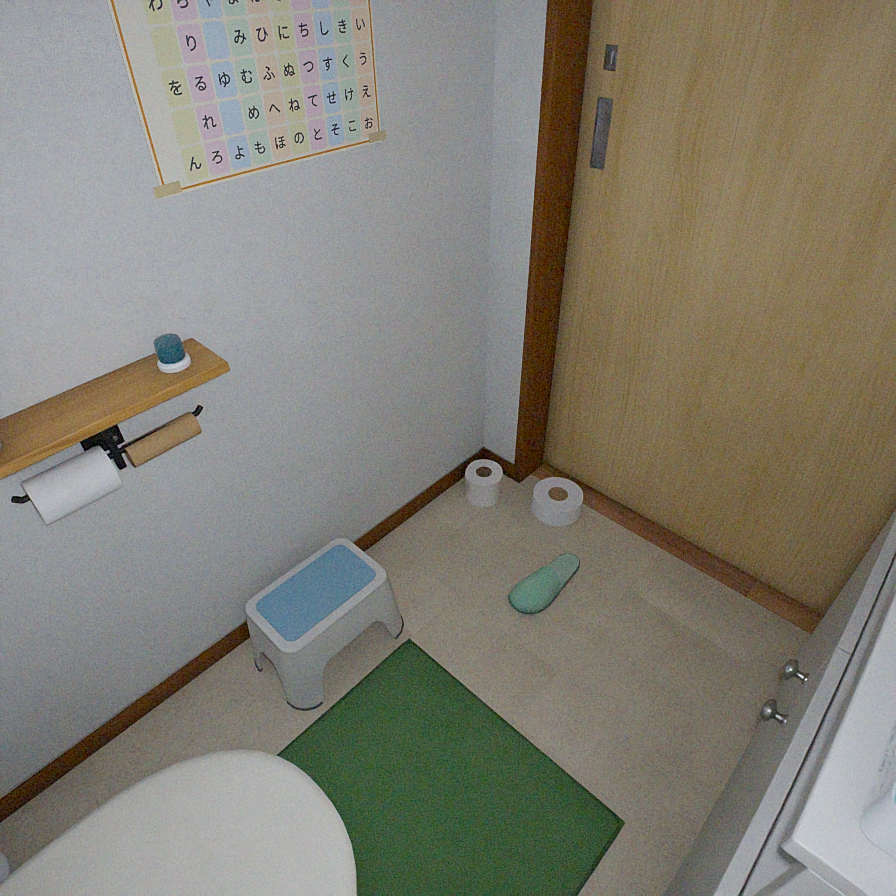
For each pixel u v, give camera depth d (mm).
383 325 1321
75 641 1078
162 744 1236
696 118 1106
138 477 1032
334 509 1477
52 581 992
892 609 536
